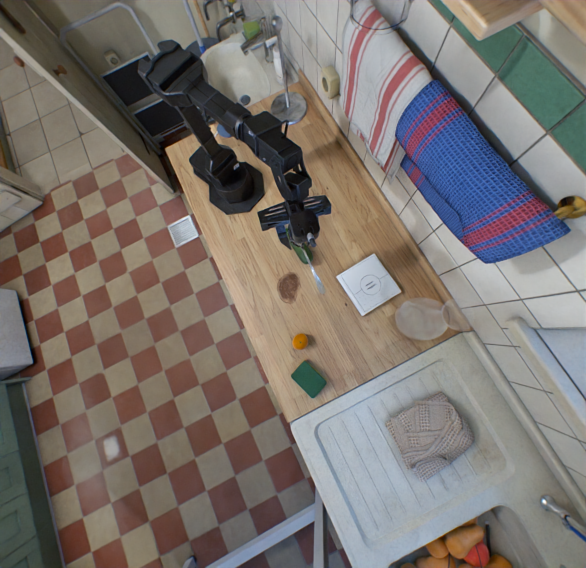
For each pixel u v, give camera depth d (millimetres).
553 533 637
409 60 399
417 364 743
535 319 492
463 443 667
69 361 1768
